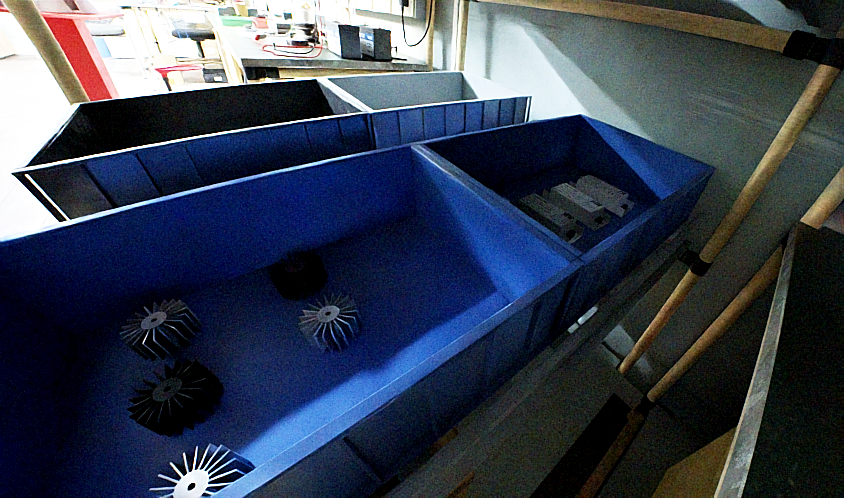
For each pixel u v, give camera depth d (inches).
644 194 22.95
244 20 49.91
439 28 40.12
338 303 11.23
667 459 25.01
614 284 15.21
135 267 9.73
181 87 106.02
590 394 29.06
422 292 13.33
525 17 29.73
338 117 17.55
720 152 21.35
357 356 10.60
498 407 9.39
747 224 21.47
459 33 33.56
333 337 10.10
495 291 13.92
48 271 8.03
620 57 24.37
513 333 9.15
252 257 12.63
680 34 20.68
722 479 6.06
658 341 30.47
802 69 16.50
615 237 11.01
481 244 13.49
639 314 31.21
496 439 10.87
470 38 36.43
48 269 8.01
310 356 10.34
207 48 152.15
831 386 6.97
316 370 9.98
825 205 15.82
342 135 18.29
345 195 14.25
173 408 7.53
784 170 18.82
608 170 24.54
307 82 24.05
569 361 13.81
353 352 10.70
